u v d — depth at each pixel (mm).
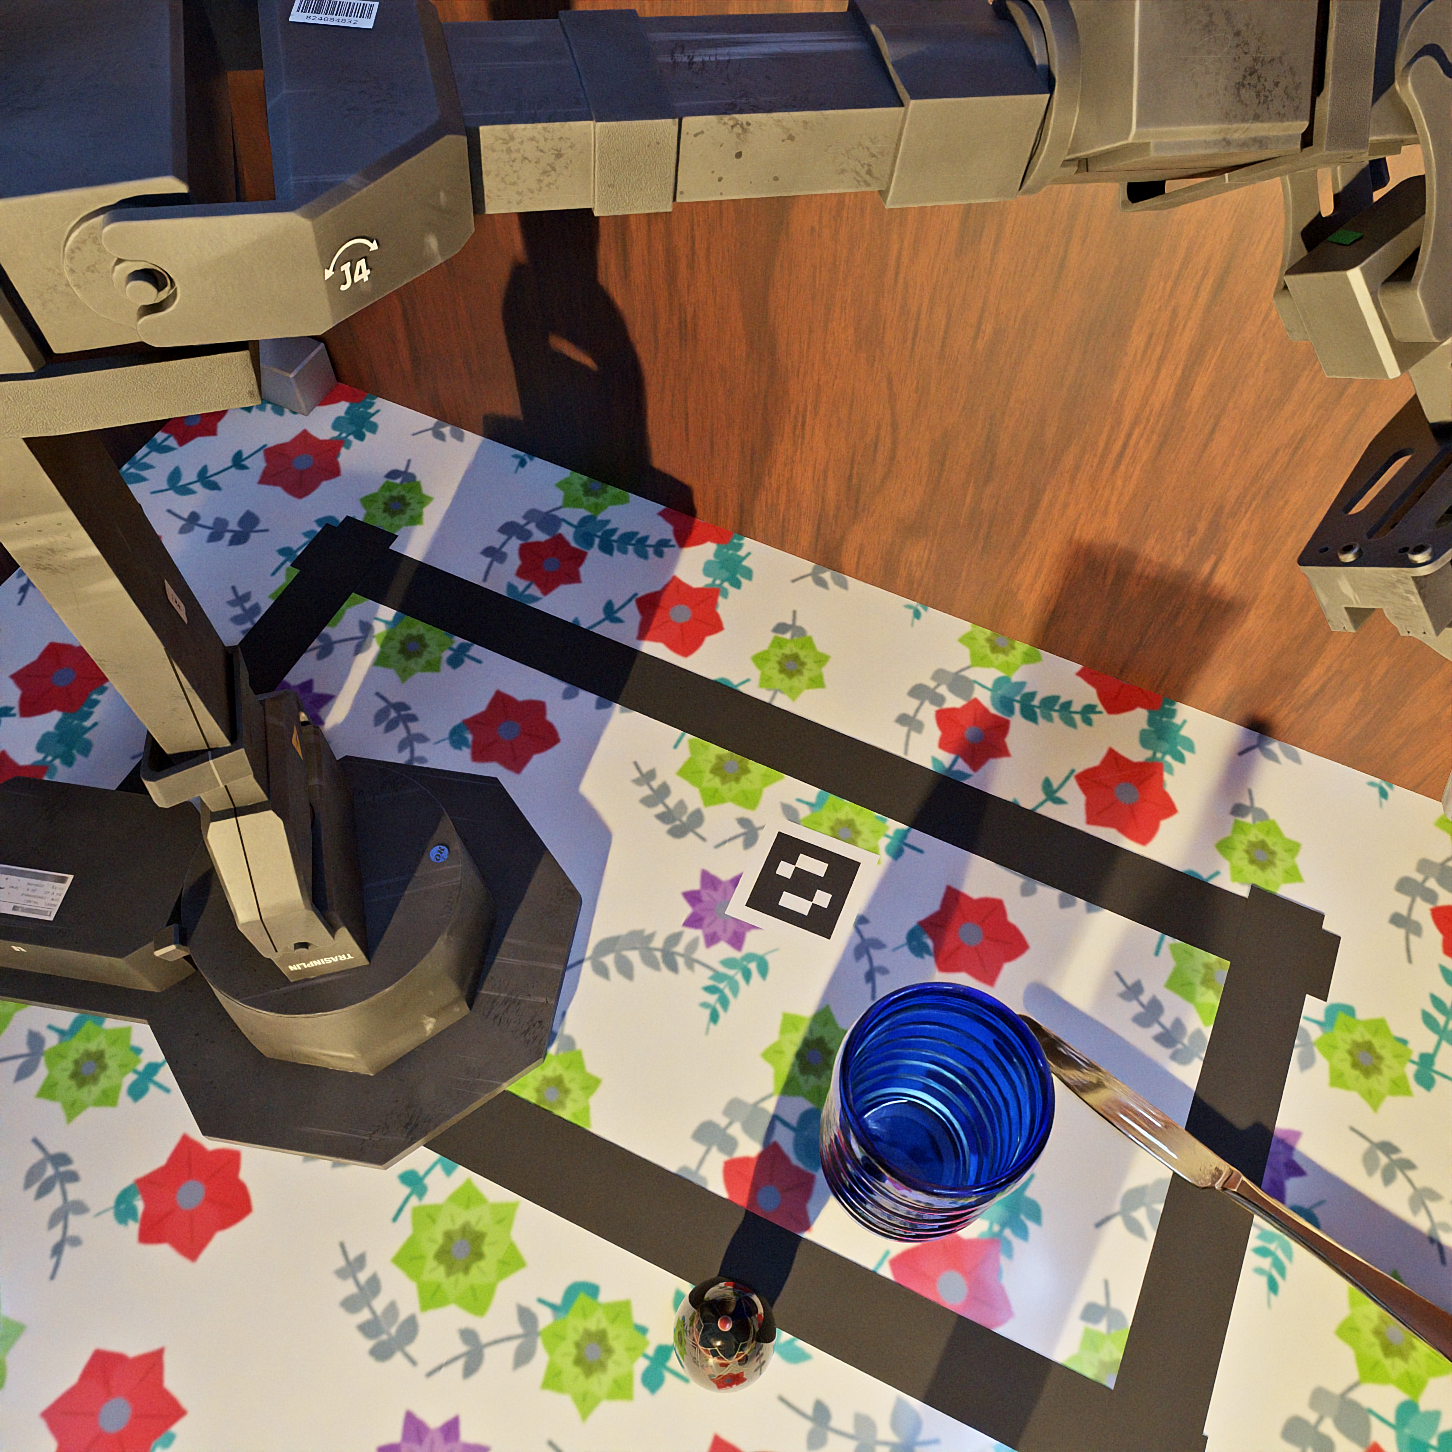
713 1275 528
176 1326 515
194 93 239
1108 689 693
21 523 300
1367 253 315
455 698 684
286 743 453
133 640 346
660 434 709
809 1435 497
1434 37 288
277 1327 515
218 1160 551
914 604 724
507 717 678
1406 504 366
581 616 716
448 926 527
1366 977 604
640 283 622
